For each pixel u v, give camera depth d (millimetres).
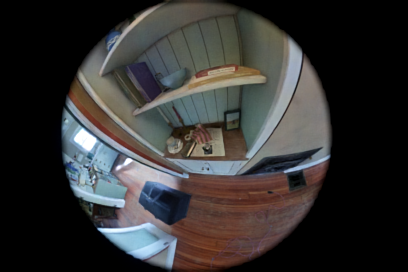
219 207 795
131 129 375
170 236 611
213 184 1016
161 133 657
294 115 132
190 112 646
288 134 194
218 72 242
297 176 628
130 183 1434
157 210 623
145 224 717
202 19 145
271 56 103
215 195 912
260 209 592
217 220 691
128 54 203
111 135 302
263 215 525
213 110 593
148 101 347
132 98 316
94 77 147
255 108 291
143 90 298
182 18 117
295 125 154
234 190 872
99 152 1666
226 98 489
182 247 494
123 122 329
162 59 327
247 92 344
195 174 1197
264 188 731
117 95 295
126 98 352
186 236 615
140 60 318
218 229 607
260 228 429
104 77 199
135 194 1217
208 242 509
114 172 1895
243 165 553
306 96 77
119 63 219
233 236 488
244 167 596
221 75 215
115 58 157
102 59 144
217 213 751
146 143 475
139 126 450
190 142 591
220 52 275
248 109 375
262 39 92
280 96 115
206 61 325
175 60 333
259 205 629
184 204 792
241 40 198
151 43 230
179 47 274
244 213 642
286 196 515
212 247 445
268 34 61
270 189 685
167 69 378
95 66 126
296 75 64
